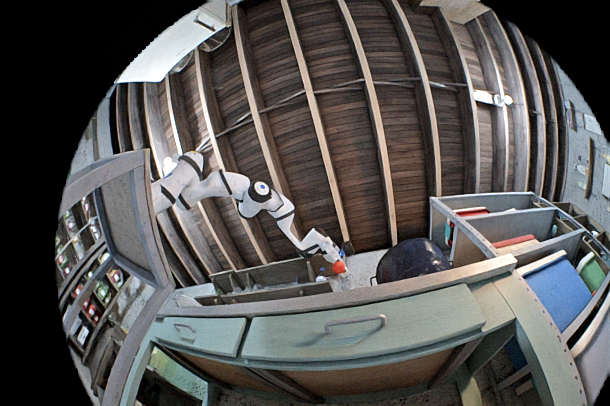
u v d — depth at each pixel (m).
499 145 0.960
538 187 1.061
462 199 1.043
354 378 0.414
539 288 0.384
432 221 1.155
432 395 0.574
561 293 0.312
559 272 0.370
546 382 0.109
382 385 0.484
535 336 0.191
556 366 0.113
